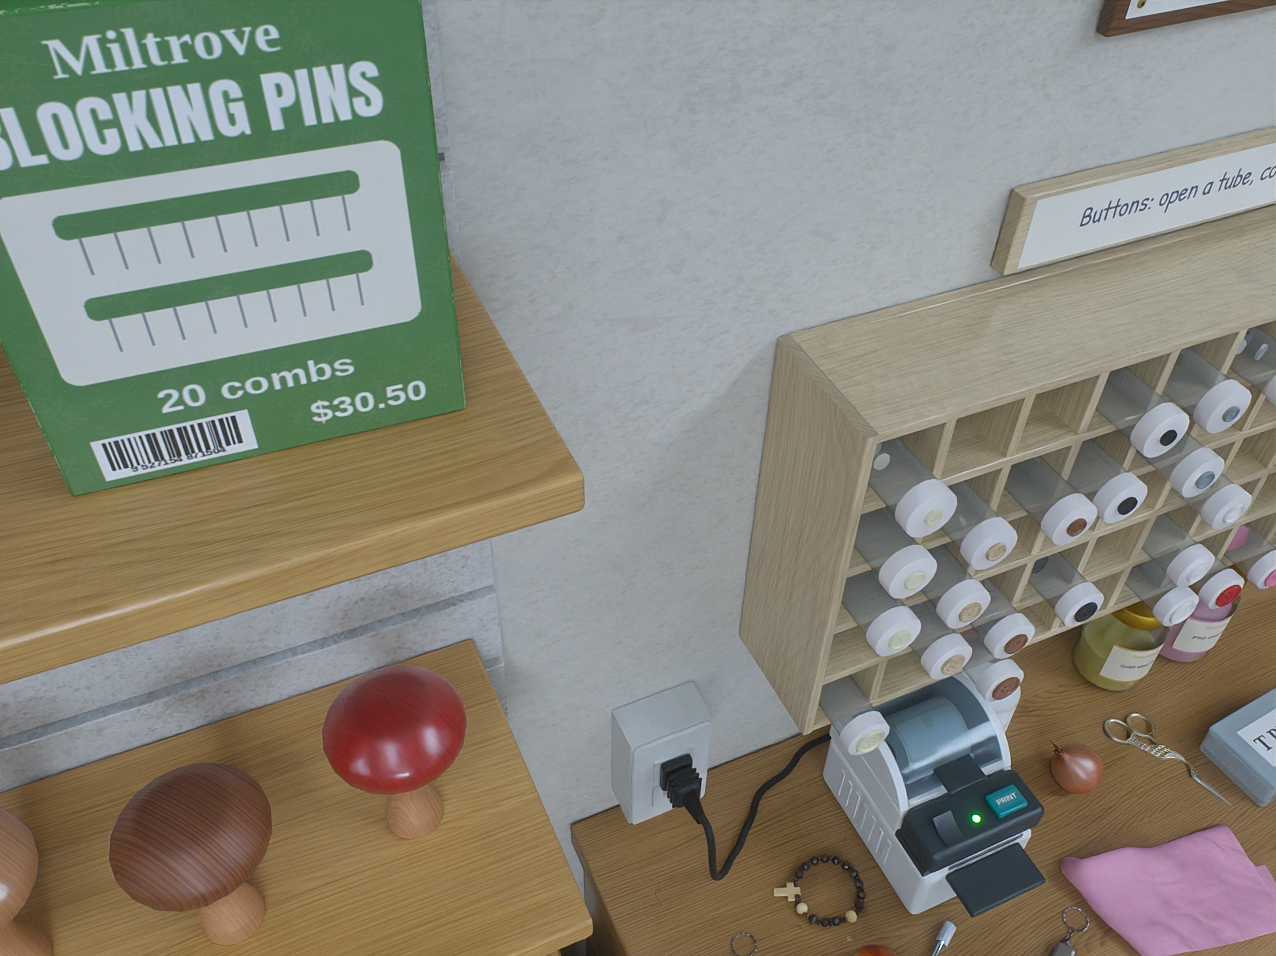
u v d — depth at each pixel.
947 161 0.669
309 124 0.307
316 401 0.368
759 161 0.610
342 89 0.304
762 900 0.946
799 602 0.781
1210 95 0.729
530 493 0.368
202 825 0.518
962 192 0.691
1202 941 0.918
